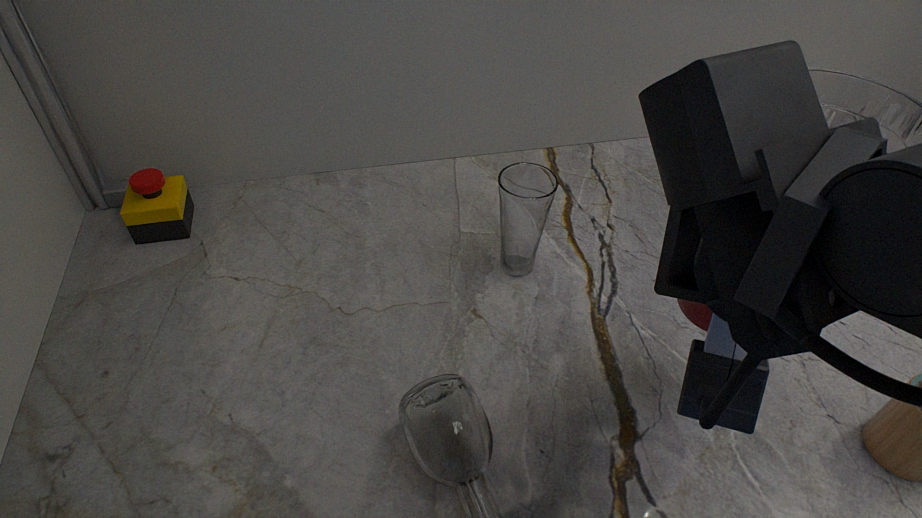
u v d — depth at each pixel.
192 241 0.758
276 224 0.786
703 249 0.273
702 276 0.283
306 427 0.575
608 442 0.571
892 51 0.952
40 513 0.508
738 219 0.261
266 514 0.513
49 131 0.707
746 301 0.241
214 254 0.742
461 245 0.766
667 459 0.560
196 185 0.839
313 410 0.588
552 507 0.525
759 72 0.253
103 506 0.514
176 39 0.696
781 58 0.258
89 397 0.591
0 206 0.596
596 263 0.749
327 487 0.532
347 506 0.521
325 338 0.653
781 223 0.228
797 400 0.611
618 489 0.538
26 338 0.610
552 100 0.873
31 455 0.545
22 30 0.628
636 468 0.553
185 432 0.567
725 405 0.294
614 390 0.614
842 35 0.907
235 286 0.705
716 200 0.259
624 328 0.674
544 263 0.746
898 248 0.199
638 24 0.817
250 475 0.538
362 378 0.617
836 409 0.604
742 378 0.295
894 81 0.999
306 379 0.614
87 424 0.570
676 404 0.604
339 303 0.690
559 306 0.695
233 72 0.738
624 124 0.935
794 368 0.640
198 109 0.762
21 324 0.605
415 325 0.669
